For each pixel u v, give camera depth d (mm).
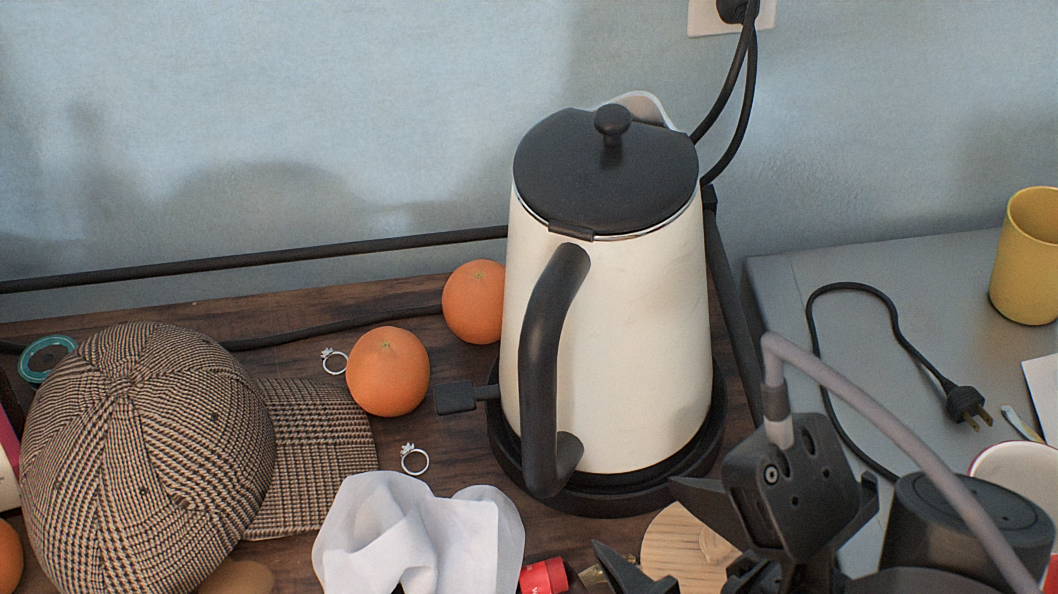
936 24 974
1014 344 978
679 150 769
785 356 475
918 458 442
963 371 961
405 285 1024
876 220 1100
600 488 857
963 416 922
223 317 1008
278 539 858
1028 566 463
